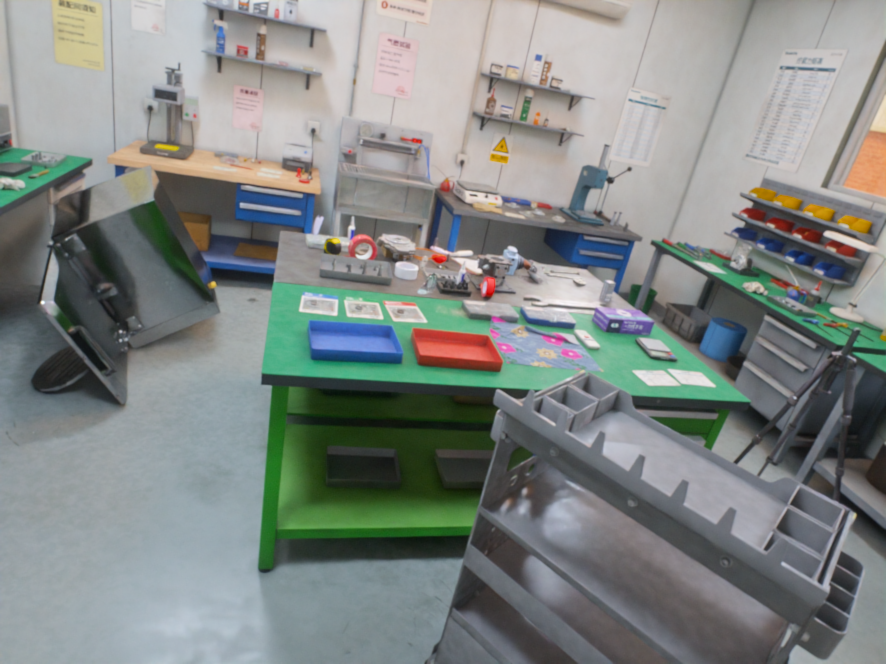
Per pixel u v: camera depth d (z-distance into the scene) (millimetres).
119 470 2243
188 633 1697
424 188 4183
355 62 4184
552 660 1459
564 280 2986
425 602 1972
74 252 2673
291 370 1611
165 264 2892
